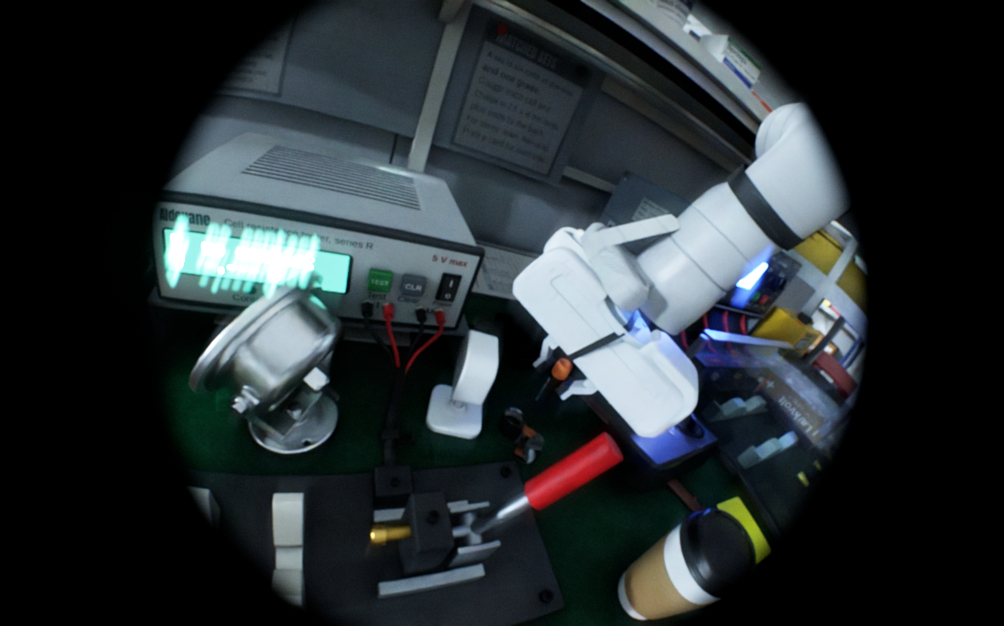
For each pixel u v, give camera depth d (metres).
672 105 0.700
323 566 0.174
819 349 1.082
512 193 0.729
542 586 0.211
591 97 0.596
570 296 0.294
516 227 0.787
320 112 0.521
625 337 0.262
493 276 0.609
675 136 0.754
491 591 0.198
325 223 0.233
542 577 0.216
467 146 0.590
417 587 0.176
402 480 0.224
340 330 0.219
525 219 0.781
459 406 0.316
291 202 0.240
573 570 0.238
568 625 0.201
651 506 0.315
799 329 0.670
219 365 0.161
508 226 0.779
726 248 0.206
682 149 0.782
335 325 0.215
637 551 0.268
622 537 0.275
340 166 0.351
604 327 0.285
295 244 0.235
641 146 0.747
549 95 0.573
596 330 0.289
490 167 0.678
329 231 0.237
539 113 0.589
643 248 0.256
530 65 0.531
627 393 0.285
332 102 0.480
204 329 0.286
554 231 0.827
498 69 0.522
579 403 0.409
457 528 0.199
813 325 2.841
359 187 0.318
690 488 0.353
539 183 0.733
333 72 0.454
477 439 0.312
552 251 0.291
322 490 0.212
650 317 0.242
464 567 0.196
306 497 0.204
